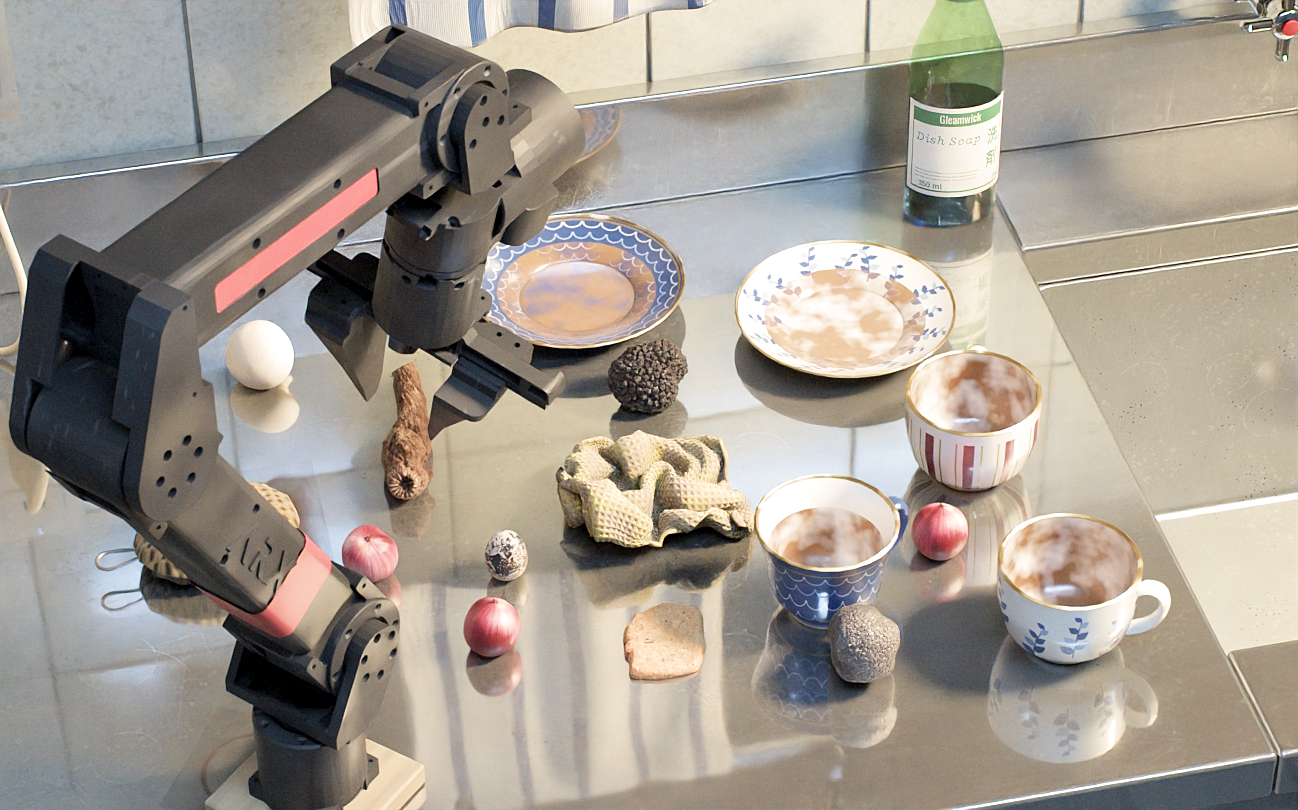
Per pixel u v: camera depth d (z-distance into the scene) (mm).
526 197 1829
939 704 1999
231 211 1657
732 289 2304
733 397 2217
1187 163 2405
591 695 2010
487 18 2123
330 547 2113
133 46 2240
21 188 2261
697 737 1982
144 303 1596
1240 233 2366
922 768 1960
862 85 2355
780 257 2297
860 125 2376
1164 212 2362
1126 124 2425
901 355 2227
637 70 2337
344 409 2215
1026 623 1989
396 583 2087
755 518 2025
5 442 2195
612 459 2151
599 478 2135
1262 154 2412
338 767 1896
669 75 2345
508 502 2142
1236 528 2497
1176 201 2371
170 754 1979
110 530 2129
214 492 1703
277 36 2259
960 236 2345
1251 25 2263
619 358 2199
